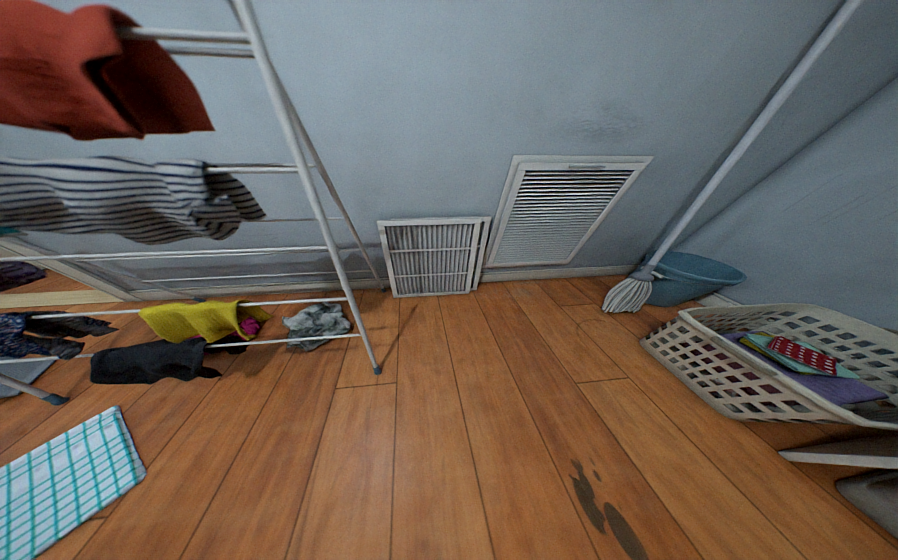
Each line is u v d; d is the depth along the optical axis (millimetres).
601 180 676
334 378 623
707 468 452
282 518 387
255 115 469
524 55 435
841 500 412
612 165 631
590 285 1062
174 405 555
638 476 440
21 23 187
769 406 560
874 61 503
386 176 607
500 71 451
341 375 632
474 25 396
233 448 477
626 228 881
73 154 493
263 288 943
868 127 573
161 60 236
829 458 414
